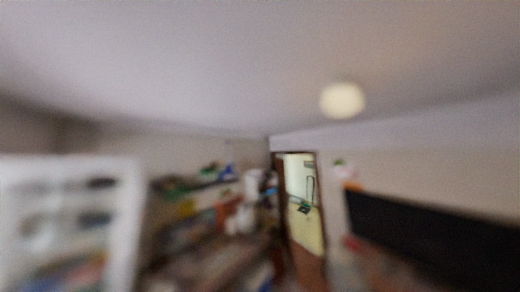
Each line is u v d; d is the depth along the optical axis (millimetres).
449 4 238
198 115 918
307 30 284
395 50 347
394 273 850
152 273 898
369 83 519
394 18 262
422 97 674
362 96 645
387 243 1013
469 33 300
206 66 396
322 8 241
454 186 828
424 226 866
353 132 1297
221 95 601
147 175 1044
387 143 1087
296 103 723
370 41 316
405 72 449
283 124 1291
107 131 914
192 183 1294
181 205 1193
